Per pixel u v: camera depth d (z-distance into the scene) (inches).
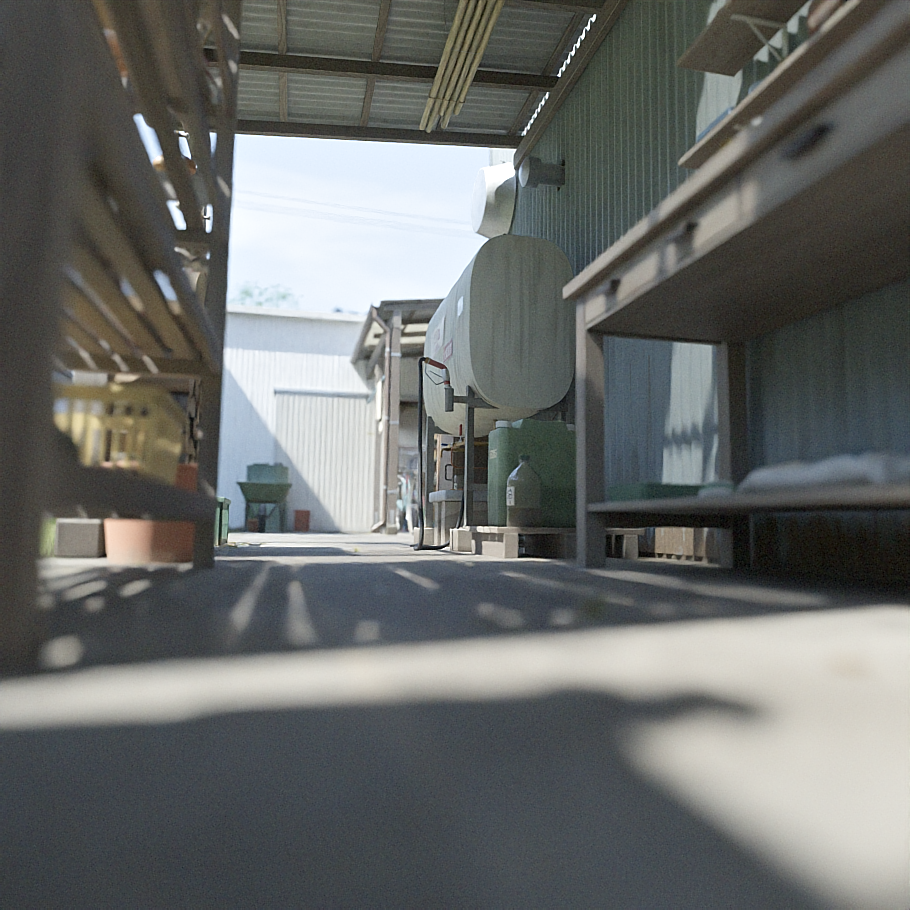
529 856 8.92
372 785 11.32
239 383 403.85
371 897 7.91
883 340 65.30
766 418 80.18
